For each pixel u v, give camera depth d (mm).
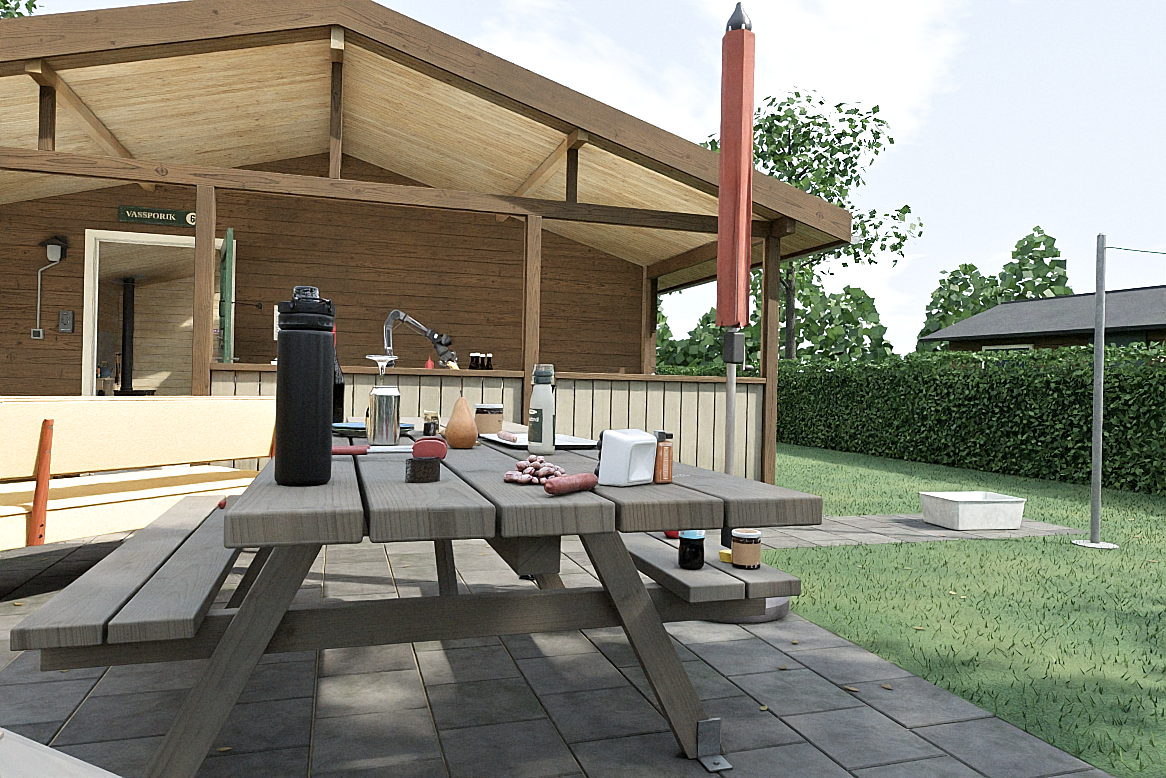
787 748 1915
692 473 1285
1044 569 3939
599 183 5685
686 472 1298
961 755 1901
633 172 5281
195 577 1703
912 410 10124
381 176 6886
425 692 2226
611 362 7557
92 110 4714
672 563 1942
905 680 2384
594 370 7503
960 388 9246
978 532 4978
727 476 1252
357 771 1754
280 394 1025
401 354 6947
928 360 9730
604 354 7541
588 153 5179
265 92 5090
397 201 4608
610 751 1881
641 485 1112
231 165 6456
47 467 2828
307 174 6698
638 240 6822
